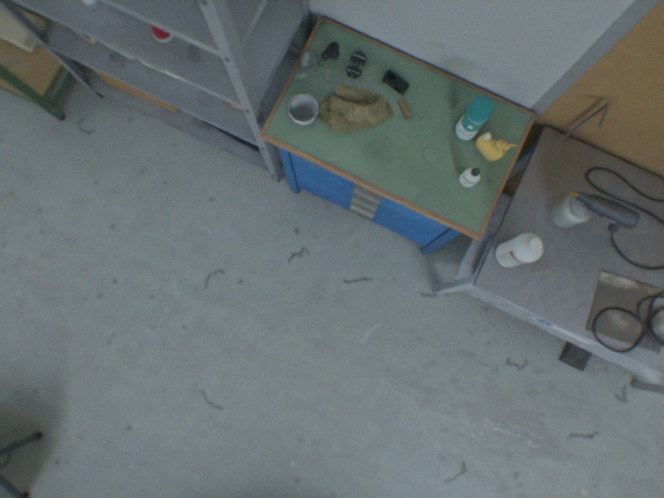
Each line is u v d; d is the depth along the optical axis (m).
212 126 2.578
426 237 2.277
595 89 1.557
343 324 2.620
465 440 2.564
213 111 2.174
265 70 1.777
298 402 2.579
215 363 2.597
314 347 2.608
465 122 1.681
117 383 2.584
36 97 2.457
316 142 1.792
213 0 1.146
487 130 1.800
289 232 2.668
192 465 2.545
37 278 2.636
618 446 2.565
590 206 1.620
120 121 2.725
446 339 2.615
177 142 2.715
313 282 2.642
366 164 1.785
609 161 1.842
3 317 2.615
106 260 2.648
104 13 1.795
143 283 2.637
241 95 1.655
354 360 2.602
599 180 1.835
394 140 1.795
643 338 1.776
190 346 2.605
